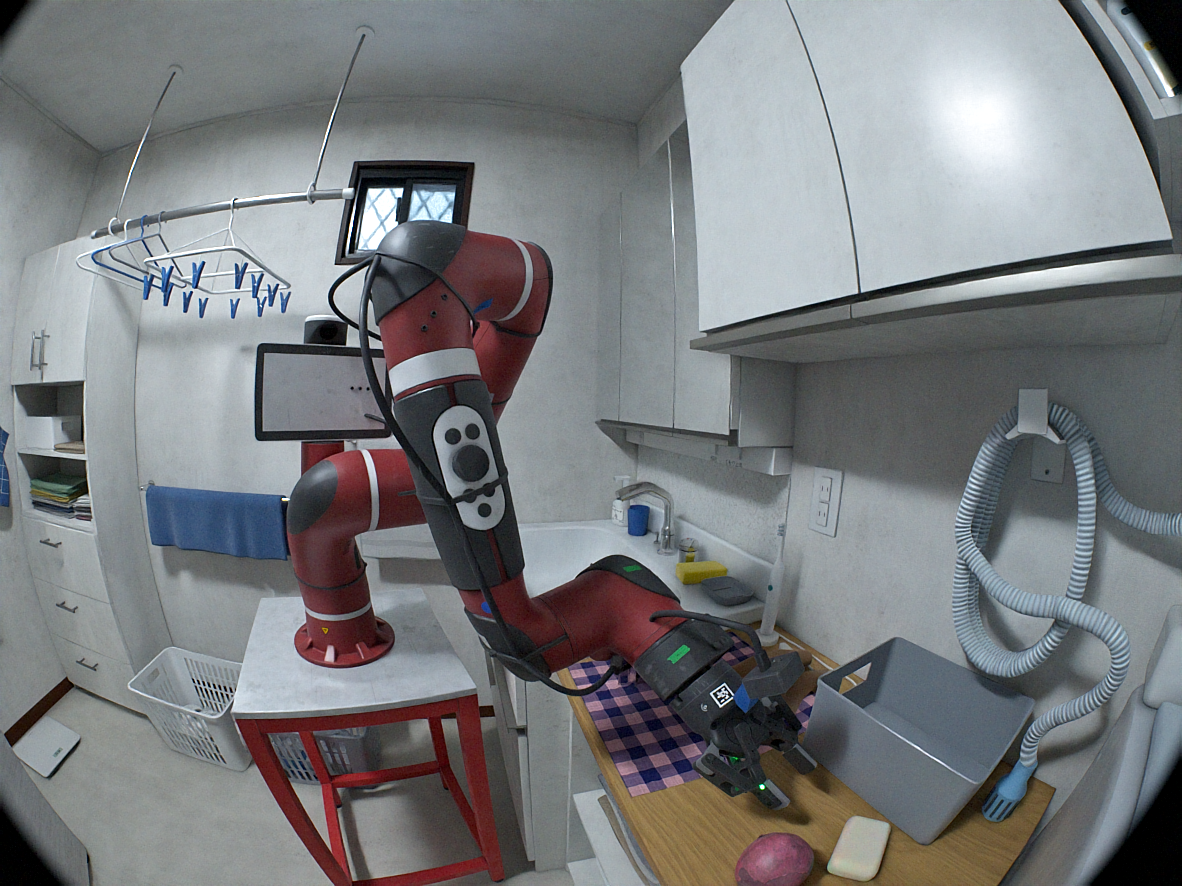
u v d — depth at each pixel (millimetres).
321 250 1155
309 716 445
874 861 161
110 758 433
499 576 351
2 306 410
